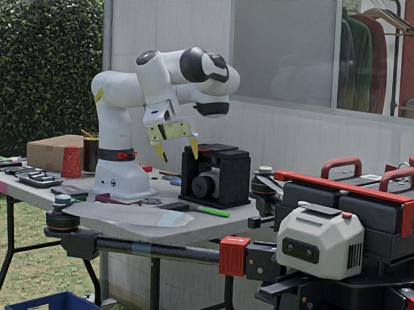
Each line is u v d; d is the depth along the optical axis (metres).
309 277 0.976
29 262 3.873
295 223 0.969
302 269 0.956
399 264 1.020
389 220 0.927
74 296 2.909
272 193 1.521
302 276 0.979
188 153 2.295
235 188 2.231
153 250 1.150
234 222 2.083
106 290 3.402
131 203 2.169
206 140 2.818
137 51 3.085
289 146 2.508
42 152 2.684
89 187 2.431
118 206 1.198
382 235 0.931
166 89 2.001
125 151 2.352
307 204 1.002
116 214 1.157
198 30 2.800
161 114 1.979
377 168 2.246
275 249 1.100
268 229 2.616
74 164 2.550
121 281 3.326
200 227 1.998
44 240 4.295
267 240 2.624
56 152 2.658
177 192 2.413
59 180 2.419
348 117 2.311
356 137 2.297
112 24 3.208
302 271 0.957
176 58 2.024
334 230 0.933
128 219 1.141
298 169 2.488
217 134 2.770
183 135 2.051
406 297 0.909
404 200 0.917
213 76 2.087
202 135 2.832
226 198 2.207
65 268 3.842
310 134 2.435
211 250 1.130
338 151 2.353
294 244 0.960
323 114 2.386
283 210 1.055
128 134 2.362
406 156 2.165
